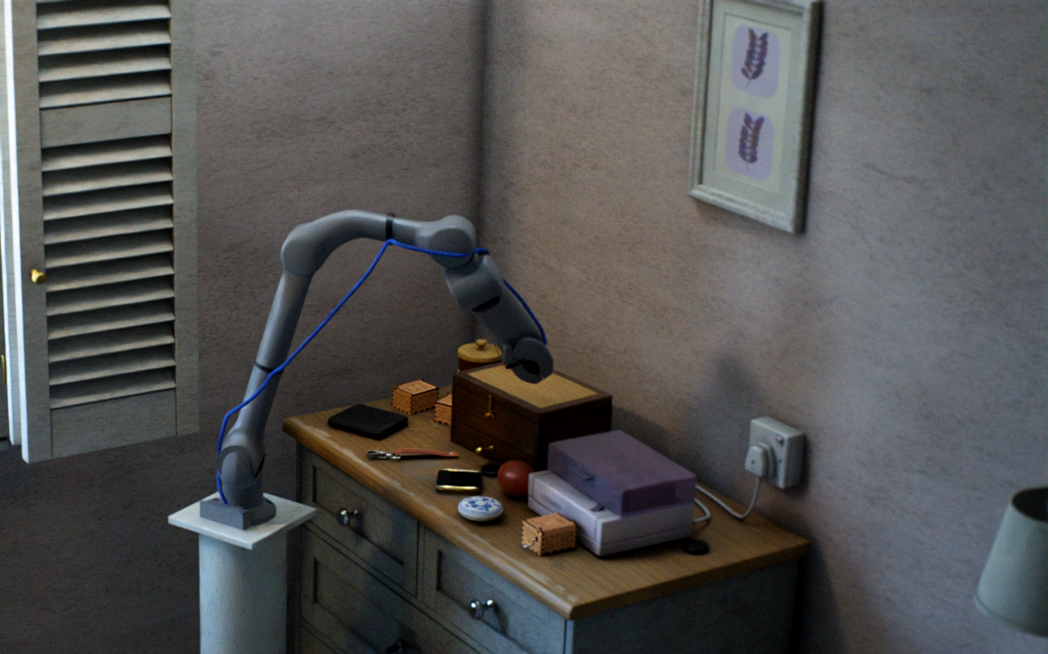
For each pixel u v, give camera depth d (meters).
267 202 3.643
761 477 3.215
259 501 3.289
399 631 3.478
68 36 3.175
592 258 3.588
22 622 3.653
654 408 3.503
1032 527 2.403
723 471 3.369
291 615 3.944
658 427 3.502
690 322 3.382
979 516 2.886
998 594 2.443
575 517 3.164
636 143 3.429
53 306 3.297
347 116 3.671
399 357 3.887
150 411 3.433
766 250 3.190
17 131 3.170
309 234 3.107
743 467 3.323
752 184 3.184
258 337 3.718
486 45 3.763
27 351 3.293
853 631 3.155
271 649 3.339
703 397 3.384
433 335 3.910
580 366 3.671
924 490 2.973
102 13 3.183
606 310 3.577
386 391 3.895
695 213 3.325
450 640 3.321
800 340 3.156
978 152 2.779
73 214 3.258
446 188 3.823
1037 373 2.751
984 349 2.828
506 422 3.426
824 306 3.096
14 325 3.361
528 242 3.750
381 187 3.752
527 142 3.701
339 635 3.654
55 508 3.617
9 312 3.351
